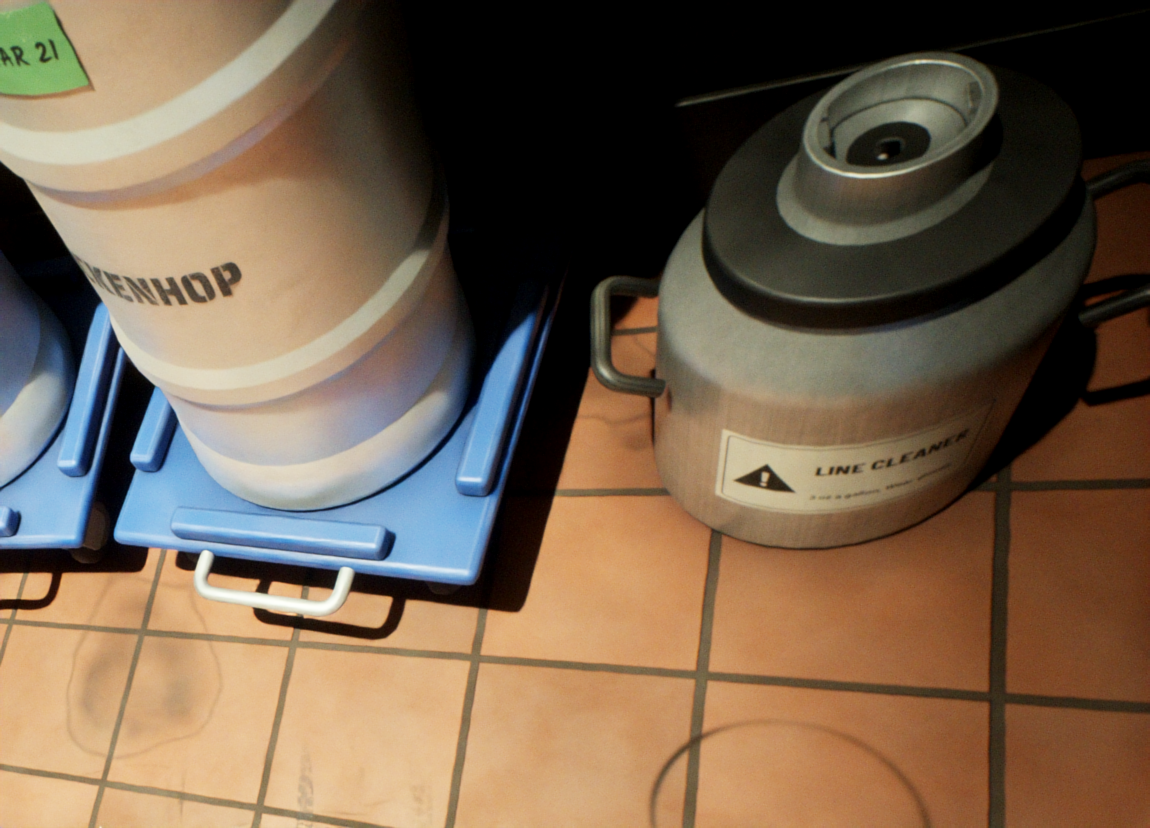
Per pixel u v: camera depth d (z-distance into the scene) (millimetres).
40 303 959
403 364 708
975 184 572
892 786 705
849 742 723
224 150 519
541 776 791
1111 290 768
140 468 902
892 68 574
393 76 566
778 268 601
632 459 856
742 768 742
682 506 816
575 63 816
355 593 912
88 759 961
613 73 818
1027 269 586
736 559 795
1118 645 690
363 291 637
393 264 640
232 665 935
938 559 744
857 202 571
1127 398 739
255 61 492
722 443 702
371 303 646
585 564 839
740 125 828
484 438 761
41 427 947
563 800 779
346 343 654
